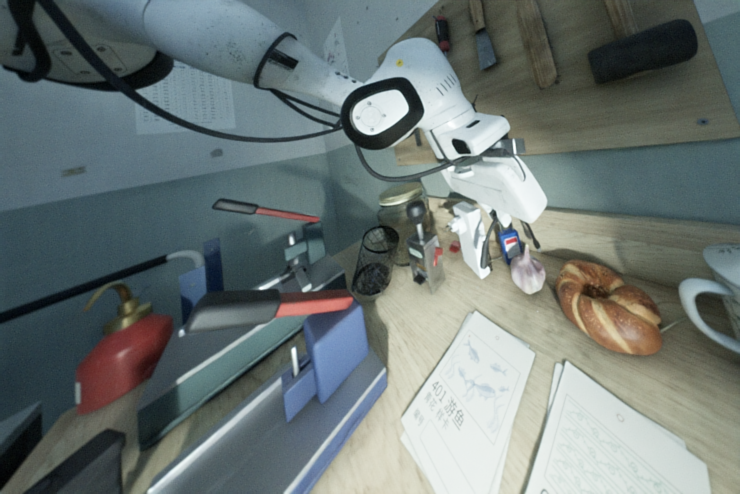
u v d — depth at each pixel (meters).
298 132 1.255
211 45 0.204
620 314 0.200
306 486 0.148
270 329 0.276
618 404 0.160
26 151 0.657
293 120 1.249
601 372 0.183
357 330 0.219
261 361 0.266
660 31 0.205
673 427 0.145
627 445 0.140
